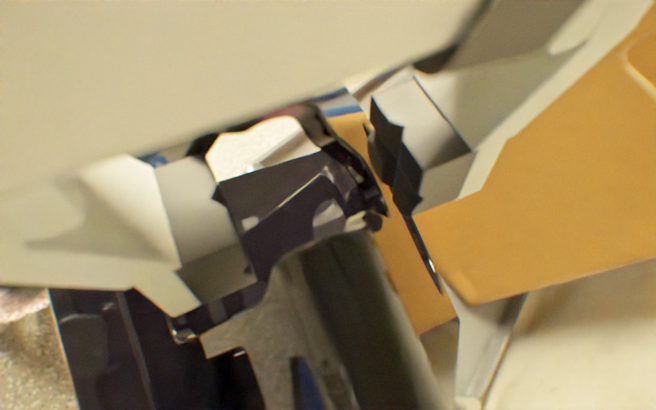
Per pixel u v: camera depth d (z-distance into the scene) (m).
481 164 0.069
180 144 0.067
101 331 0.100
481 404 0.638
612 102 0.391
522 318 0.738
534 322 0.705
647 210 0.428
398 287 0.055
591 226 0.472
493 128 0.061
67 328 0.096
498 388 0.639
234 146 1.583
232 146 1.579
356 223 0.059
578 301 0.666
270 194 0.144
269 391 0.059
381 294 0.051
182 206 0.062
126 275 0.052
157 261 0.053
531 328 0.698
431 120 0.068
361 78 2.066
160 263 0.054
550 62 0.054
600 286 0.657
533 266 0.548
